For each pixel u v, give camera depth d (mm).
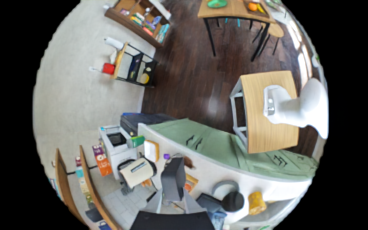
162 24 1507
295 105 121
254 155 450
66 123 570
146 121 878
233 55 957
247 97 377
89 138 819
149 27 1141
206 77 1183
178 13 1416
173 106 1478
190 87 1316
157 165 465
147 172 411
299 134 436
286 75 232
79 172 249
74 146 518
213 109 1145
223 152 467
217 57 1080
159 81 1648
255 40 737
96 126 1090
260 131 338
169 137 521
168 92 1532
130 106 1695
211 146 530
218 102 1109
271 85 293
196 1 1129
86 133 870
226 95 1051
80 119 804
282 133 261
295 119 123
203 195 290
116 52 1048
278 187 125
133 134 675
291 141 216
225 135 849
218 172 289
